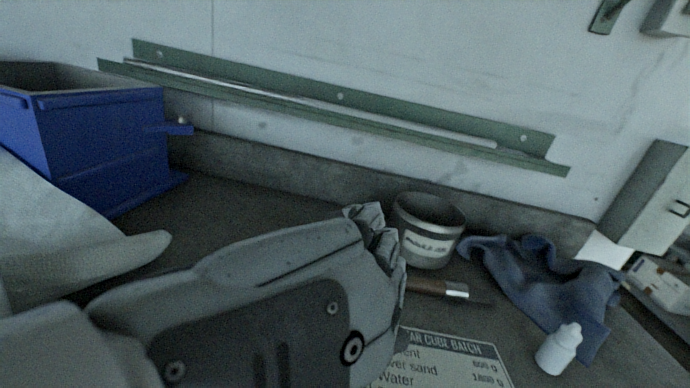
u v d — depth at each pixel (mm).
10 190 284
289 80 481
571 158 492
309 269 66
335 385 66
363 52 458
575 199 521
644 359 345
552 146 487
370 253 82
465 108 477
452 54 447
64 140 299
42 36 500
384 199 531
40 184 290
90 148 329
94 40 494
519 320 361
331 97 485
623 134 468
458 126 483
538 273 455
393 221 430
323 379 63
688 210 430
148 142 411
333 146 528
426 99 478
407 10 429
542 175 510
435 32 437
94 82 415
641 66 427
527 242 505
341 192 534
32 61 384
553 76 445
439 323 329
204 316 52
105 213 364
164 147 446
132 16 472
